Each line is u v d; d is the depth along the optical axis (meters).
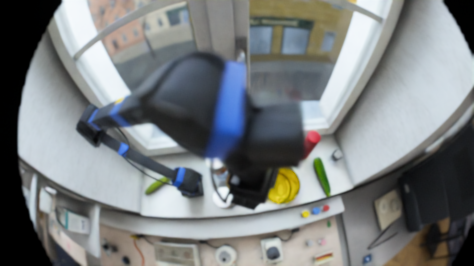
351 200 0.756
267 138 0.125
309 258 0.588
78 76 0.197
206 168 0.689
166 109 0.090
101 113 0.165
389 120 0.386
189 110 0.090
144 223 0.571
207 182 0.654
